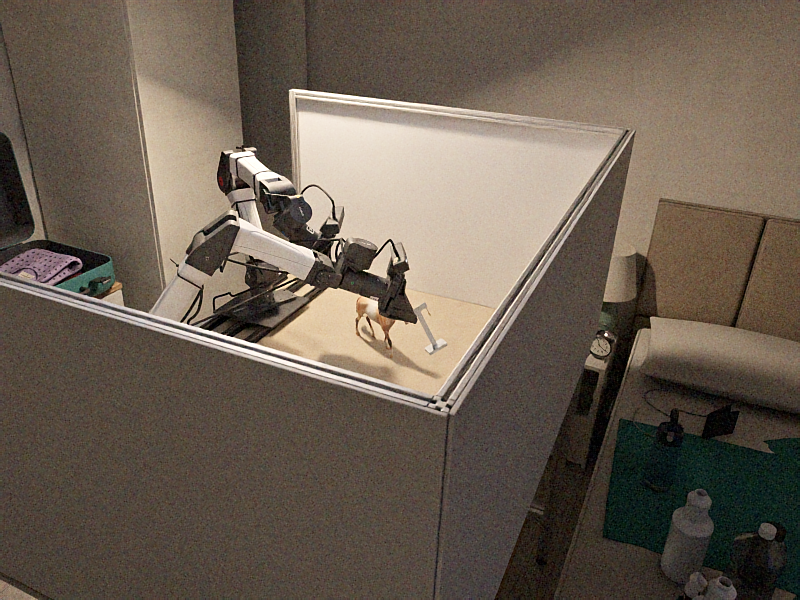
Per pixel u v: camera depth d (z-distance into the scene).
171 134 2.236
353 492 0.649
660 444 1.724
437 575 0.655
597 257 1.416
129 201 2.282
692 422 2.064
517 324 0.739
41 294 0.740
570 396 1.538
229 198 1.813
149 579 0.888
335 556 0.701
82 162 2.307
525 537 2.354
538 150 1.734
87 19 2.043
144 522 0.835
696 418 2.083
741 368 2.137
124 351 0.712
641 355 2.432
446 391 0.597
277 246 1.414
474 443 0.664
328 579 0.722
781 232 2.320
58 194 2.430
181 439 0.732
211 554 0.800
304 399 0.625
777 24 2.153
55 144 2.331
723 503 1.746
